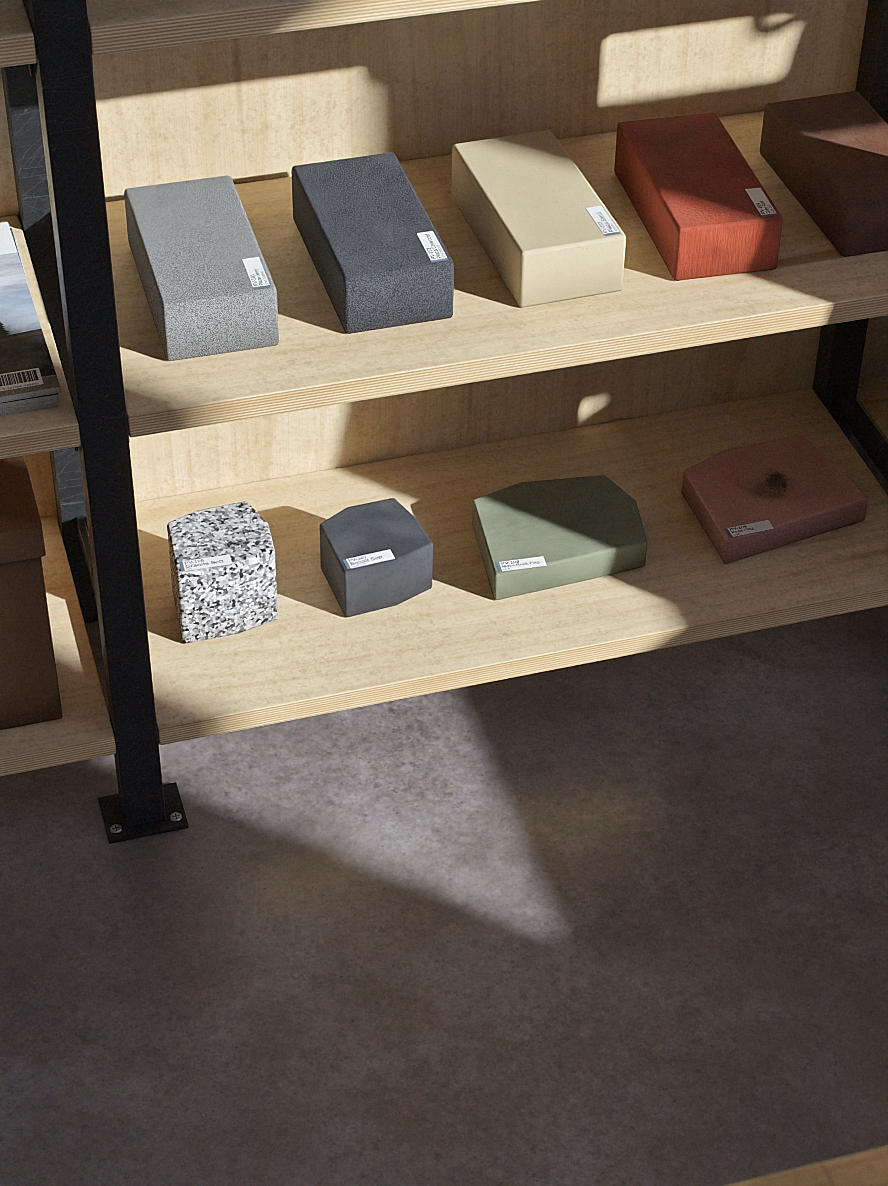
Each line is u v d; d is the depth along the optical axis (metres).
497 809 2.288
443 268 2.020
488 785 2.313
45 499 2.412
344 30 2.162
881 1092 2.031
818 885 2.216
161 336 2.005
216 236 2.048
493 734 2.369
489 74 2.238
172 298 1.971
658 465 2.506
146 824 2.260
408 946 2.152
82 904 2.187
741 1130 1.998
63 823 2.266
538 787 2.312
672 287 2.103
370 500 2.453
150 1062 2.046
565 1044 2.067
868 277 2.120
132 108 2.151
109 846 2.244
